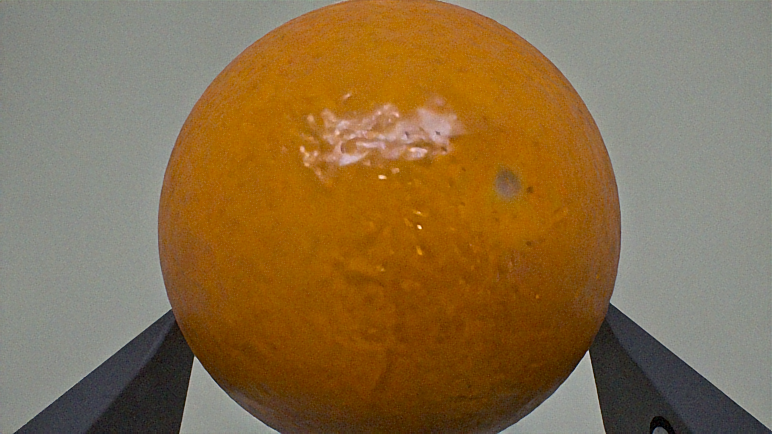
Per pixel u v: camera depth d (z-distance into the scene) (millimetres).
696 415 84
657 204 333
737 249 315
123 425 94
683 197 335
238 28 444
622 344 99
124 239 348
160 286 329
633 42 404
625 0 428
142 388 98
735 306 298
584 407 277
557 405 278
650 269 312
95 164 382
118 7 470
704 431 81
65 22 465
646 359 95
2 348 316
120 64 432
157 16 460
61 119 406
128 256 342
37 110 413
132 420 96
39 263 344
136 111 405
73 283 335
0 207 368
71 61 439
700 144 354
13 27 466
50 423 87
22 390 302
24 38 458
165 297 325
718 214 327
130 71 427
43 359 311
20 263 345
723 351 286
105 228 354
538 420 275
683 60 392
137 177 373
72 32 457
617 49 402
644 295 305
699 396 87
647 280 309
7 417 295
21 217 363
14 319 325
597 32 412
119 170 377
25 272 341
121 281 333
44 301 330
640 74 388
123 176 374
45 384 303
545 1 434
